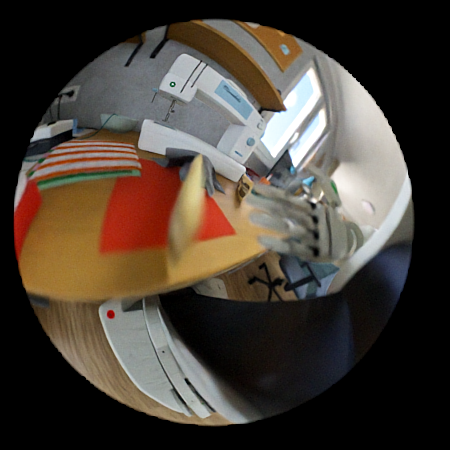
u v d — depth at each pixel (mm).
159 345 125
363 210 1176
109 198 76
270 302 97
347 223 91
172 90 116
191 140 215
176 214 61
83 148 77
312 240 85
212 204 174
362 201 1081
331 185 89
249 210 261
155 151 198
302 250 84
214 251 108
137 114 266
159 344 125
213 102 180
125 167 110
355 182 1043
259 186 105
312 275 477
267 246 88
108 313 154
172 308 156
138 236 73
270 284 960
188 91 129
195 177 63
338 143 840
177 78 95
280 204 99
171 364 104
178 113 348
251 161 778
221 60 140
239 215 205
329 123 571
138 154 167
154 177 139
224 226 148
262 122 245
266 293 986
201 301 177
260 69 134
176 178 172
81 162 65
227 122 467
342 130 550
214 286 425
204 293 266
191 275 77
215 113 405
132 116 261
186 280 73
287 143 784
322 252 77
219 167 312
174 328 94
